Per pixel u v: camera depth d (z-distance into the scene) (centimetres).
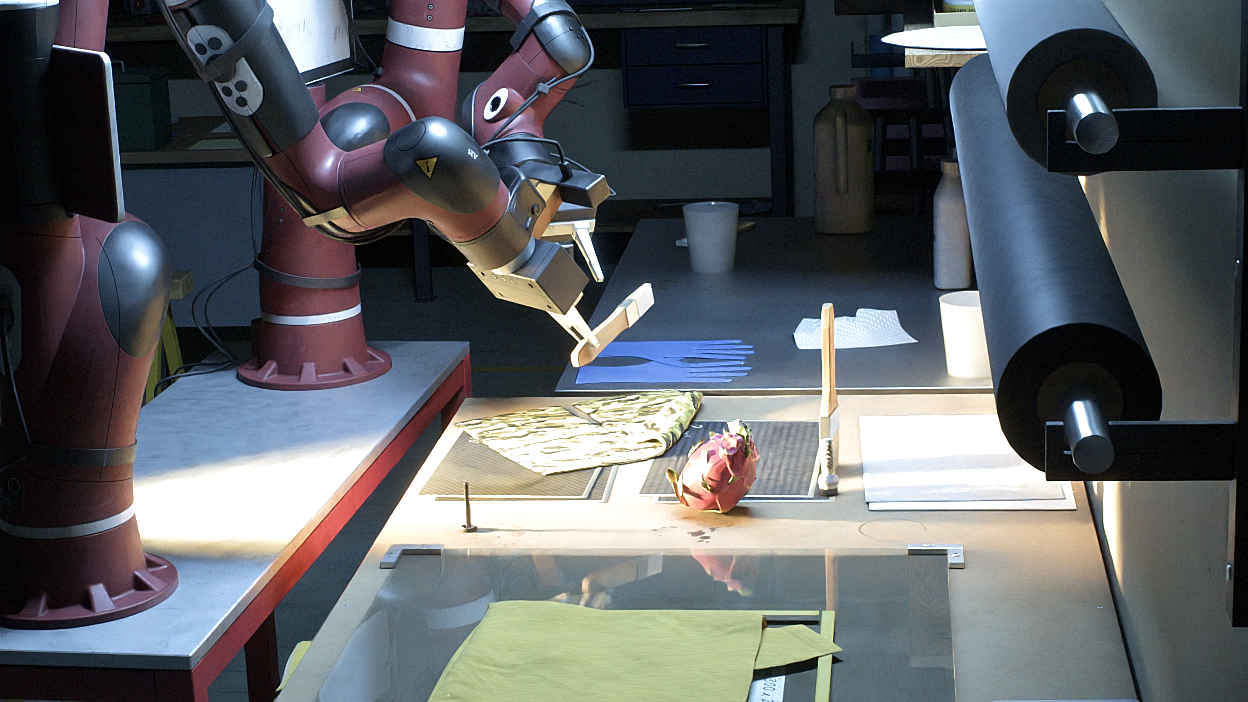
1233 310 150.2
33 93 226.0
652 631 217.0
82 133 224.8
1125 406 148.9
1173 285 182.9
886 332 328.4
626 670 209.1
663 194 795.6
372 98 312.8
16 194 228.1
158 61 803.1
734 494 252.4
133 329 232.8
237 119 245.3
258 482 276.2
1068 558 237.8
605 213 764.9
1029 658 212.9
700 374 310.8
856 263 371.5
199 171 592.2
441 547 246.6
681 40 718.5
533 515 257.7
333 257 314.2
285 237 312.3
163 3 231.1
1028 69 144.2
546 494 264.3
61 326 231.4
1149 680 203.0
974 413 288.8
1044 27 147.9
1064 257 165.9
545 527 253.6
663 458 275.6
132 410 235.2
